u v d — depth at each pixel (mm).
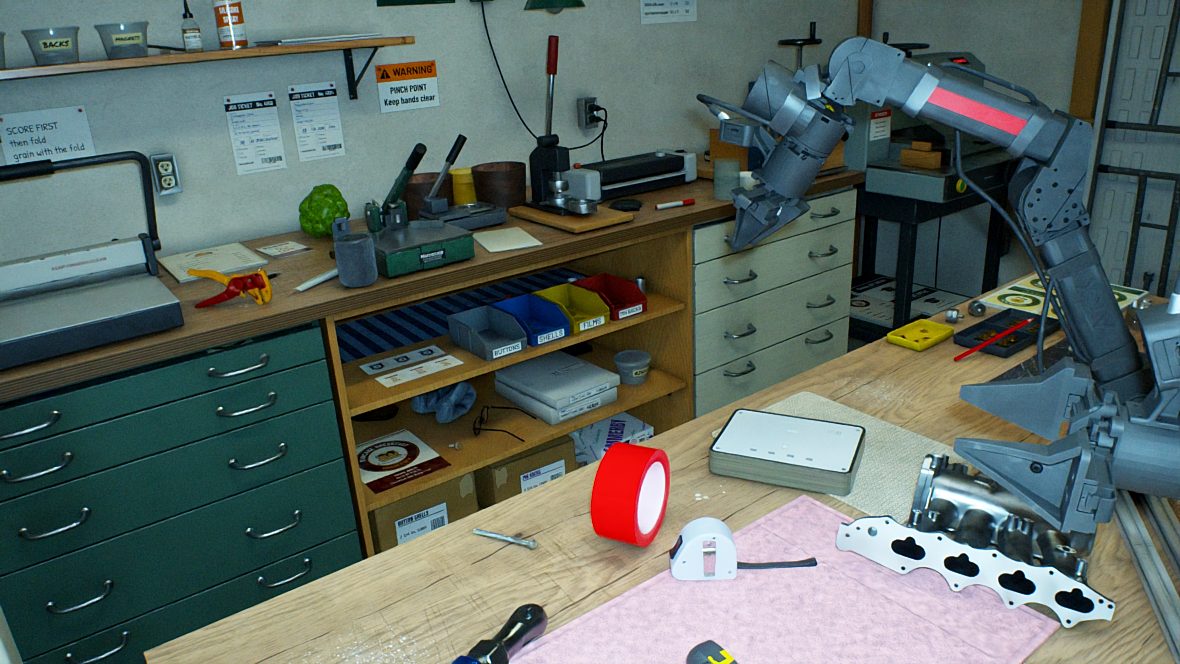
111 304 1654
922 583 862
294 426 1853
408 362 2191
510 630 780
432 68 2591
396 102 2549
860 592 855
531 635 791
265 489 1848
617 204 2504
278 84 2326
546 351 2249
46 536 1552
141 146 2155
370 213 2094
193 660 812
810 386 1331
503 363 2173
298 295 1851
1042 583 797
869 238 3870
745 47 3378
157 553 1735
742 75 3408
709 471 1104
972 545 840
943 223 3778
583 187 2547
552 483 1096
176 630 1802
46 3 1947
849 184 2818
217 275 1783
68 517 1608
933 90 872
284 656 813
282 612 876
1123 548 901
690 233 2447
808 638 797
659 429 2795
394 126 2566
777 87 911
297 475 1887
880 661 763
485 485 2424
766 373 2835
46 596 1618
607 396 2484
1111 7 3020
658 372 2692
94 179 2108
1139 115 2976
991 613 813
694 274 2507
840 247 2909
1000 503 886
